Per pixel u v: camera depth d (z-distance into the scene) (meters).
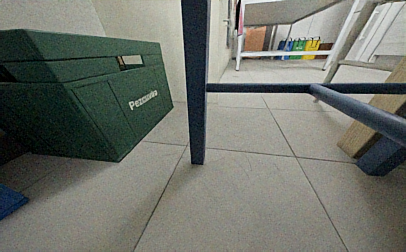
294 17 2.094
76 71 0.225
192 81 0.194
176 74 0.628
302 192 0.249
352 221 0.205
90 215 0.223
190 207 0.230
